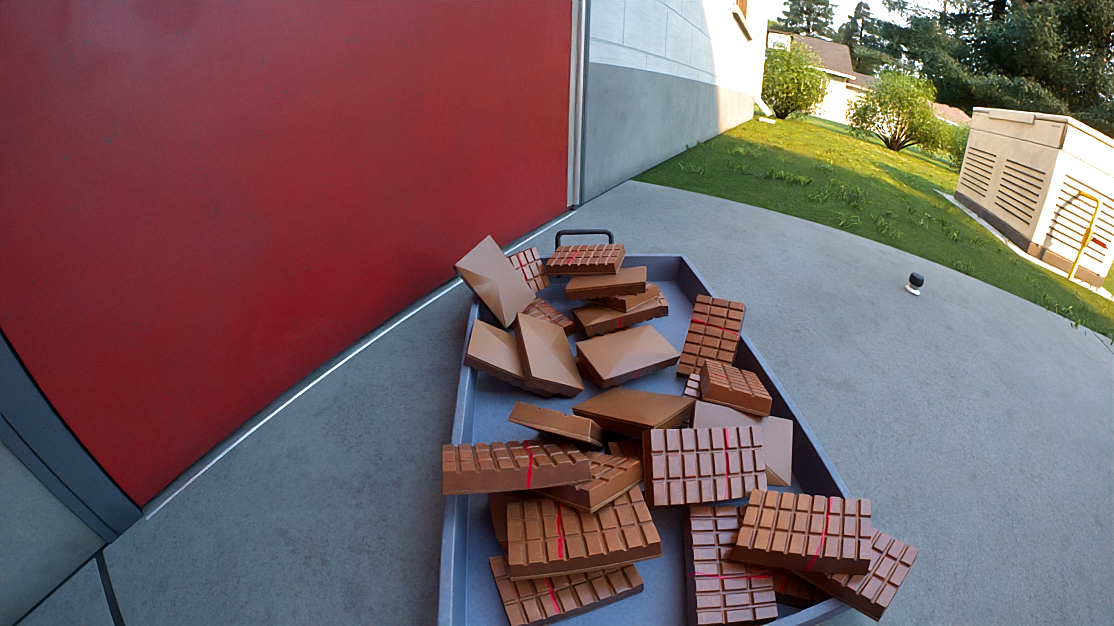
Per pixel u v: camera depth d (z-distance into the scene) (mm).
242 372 332
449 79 482
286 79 285
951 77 6174
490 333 416
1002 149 1377
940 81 7764
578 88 773
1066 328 577
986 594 180
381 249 481
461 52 480
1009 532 221
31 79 79
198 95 211
